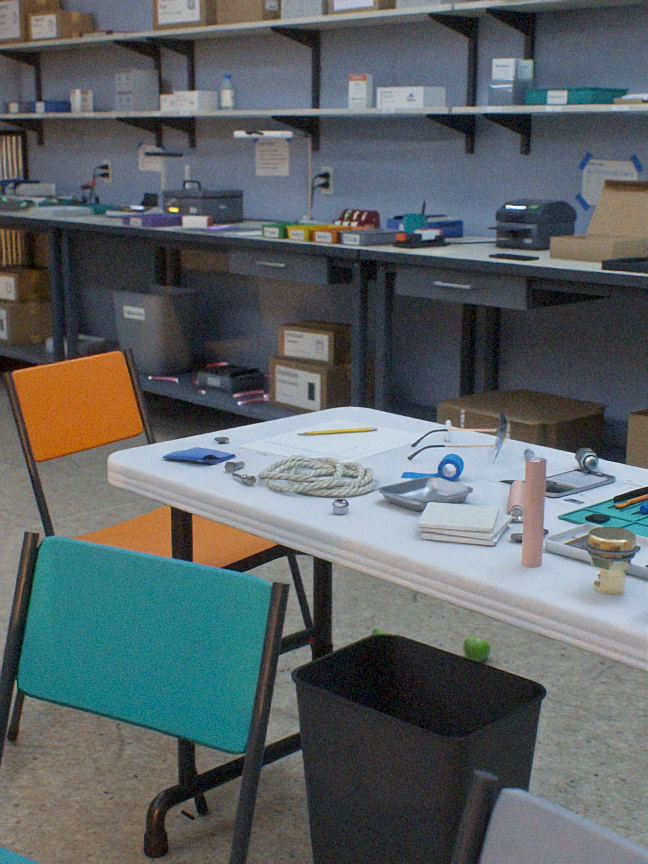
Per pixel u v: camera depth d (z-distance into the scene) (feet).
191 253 19.590
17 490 15.031
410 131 15.976
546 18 14.259
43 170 22.293
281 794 8.142
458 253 13.122
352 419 7.838
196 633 4.681
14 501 14.582
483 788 3.127
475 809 3.129
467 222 15.527
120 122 20.421
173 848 7.520
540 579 5.030
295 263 14.553
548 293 12.470
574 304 14.564
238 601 4.599
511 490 6.063
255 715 4.455
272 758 7.966
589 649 4.683
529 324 15.074
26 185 21.283
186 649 4.696
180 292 18.560
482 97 15.076
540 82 14.446
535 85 14.502
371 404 15.880
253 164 18.232
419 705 7.429
